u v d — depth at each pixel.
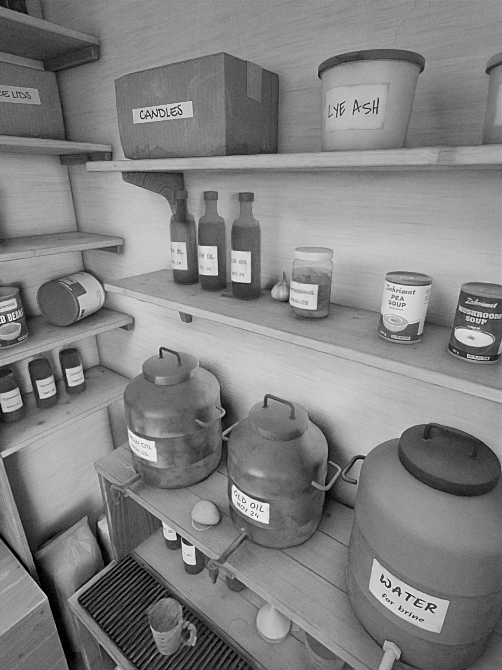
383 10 0.646
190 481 1.049
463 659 0.640
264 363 1.058
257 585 0.806
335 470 1.017
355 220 0.783
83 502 1.739
